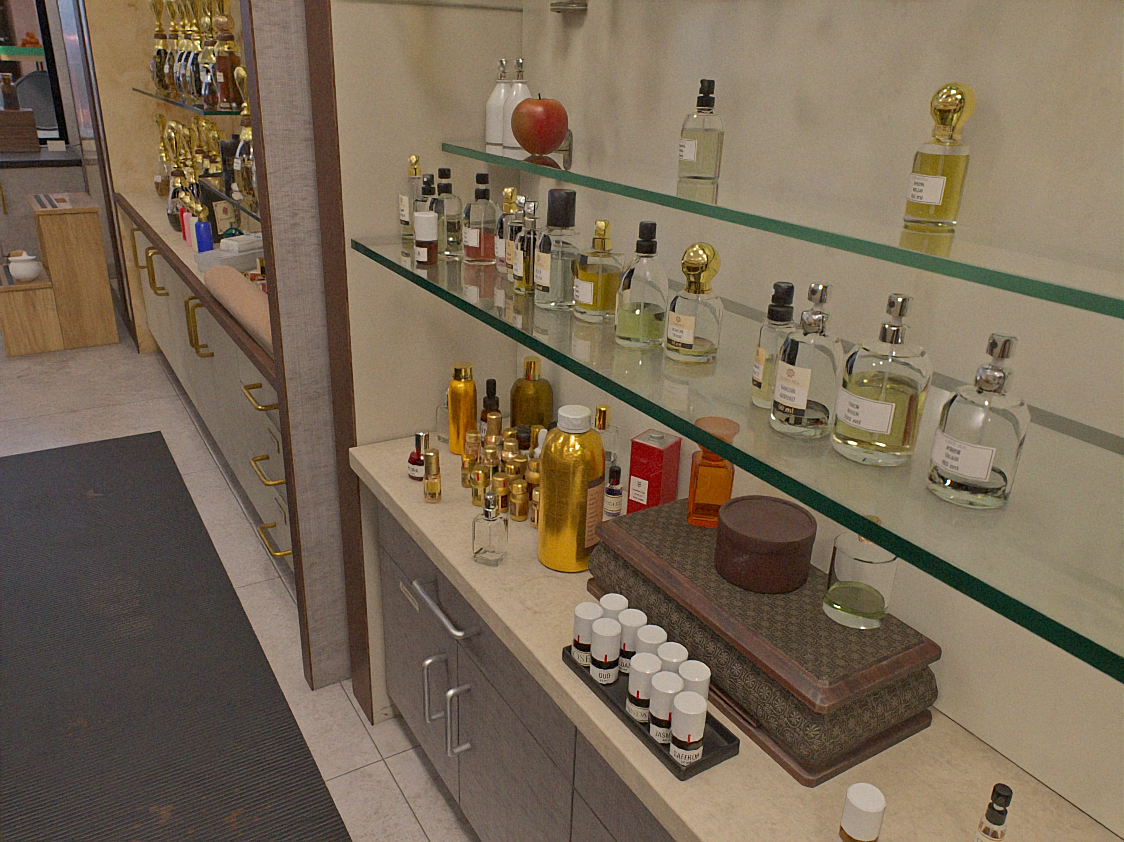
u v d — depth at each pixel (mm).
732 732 748
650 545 861
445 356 1290
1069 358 628
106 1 2749
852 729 697
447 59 1140
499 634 902
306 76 1181
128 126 2897
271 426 1647
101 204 3420
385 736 1437
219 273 1713
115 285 3514
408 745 1420
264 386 1638
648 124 986
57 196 3230
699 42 893
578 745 876
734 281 911
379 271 1191
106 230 3430
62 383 2859
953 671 760
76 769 1345
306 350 1314
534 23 1150
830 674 688
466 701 1130
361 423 1256
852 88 745
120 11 2777
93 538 1970
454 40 1136
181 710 1471
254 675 1559
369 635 1392
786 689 706
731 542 788
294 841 1236
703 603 781
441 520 1070
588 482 929
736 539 782
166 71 2548
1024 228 639
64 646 1616
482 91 1179
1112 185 583
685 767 690
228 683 1538
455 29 1131
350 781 1346
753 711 732
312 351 1319
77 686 1517
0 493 2149
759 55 828
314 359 1325
